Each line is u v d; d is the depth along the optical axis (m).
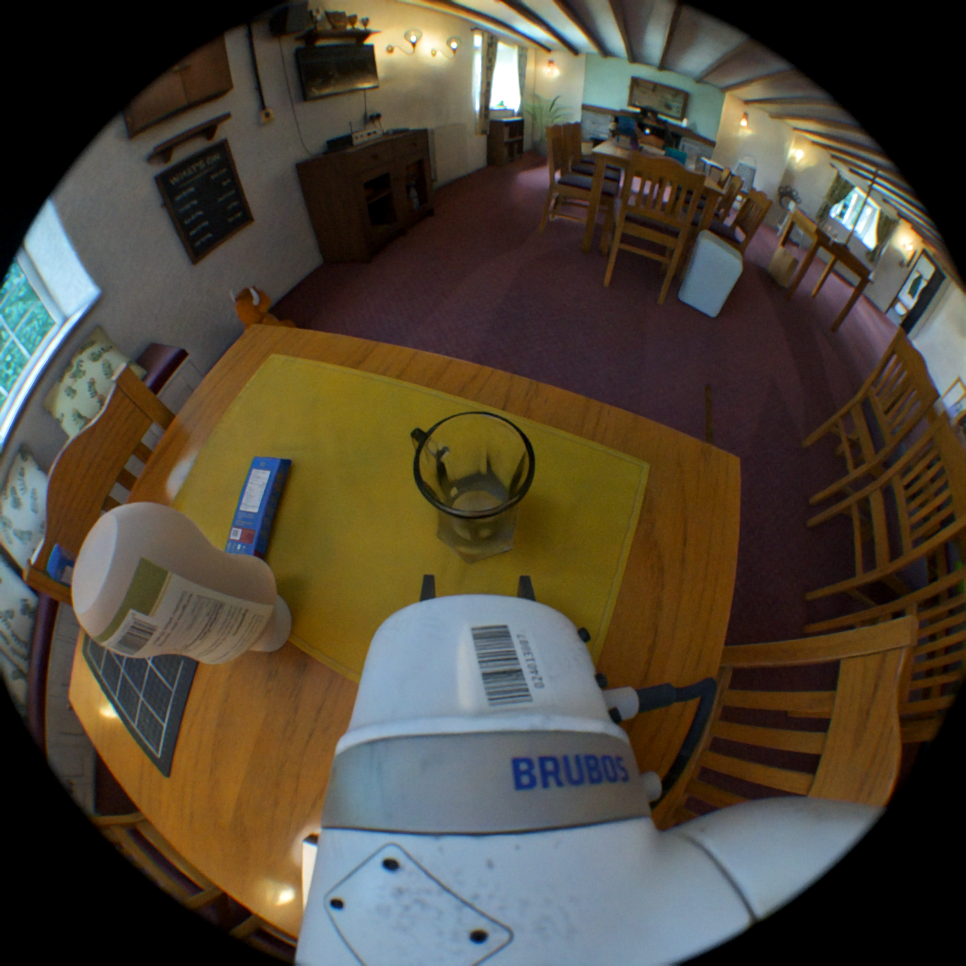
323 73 0.759
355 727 0.064
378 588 0.257
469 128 2.429
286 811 0.160
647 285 1.715
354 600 0.252
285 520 0.282
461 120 2.229
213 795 0.151
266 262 1.476
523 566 0.265
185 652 0.137
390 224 1.947
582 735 0.052
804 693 0.222
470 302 1.577
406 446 0.315
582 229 2.085
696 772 0.312
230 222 1.082
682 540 0.271
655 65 1.699
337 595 0.253
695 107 2.101
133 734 0.157
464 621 0.092
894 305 3.393
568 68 2.378
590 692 0.078
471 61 1.614
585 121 3.161
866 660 0.154
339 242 1.724
